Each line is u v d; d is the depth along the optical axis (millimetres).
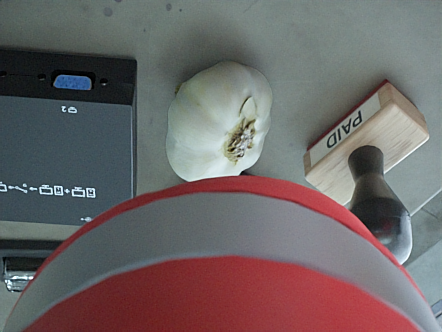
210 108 273
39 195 315
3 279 387
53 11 287
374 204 279
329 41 295
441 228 1786
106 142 294
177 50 299
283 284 77
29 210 321
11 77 286
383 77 307
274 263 82
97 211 321
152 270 81
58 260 101
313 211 102
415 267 1885
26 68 290
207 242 86
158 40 295
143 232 92
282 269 80
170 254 84
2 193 314
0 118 286
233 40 295
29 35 294
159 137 330
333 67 304
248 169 342
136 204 103
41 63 292
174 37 294
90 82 289
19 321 89
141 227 94
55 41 296
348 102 316
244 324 68
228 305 71
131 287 78
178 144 281
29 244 374
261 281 77
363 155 305
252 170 343
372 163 302
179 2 284
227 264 80
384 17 287
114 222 100
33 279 106
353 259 91
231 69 281
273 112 320
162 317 70
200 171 284
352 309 76
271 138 330
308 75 306
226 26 291
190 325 68
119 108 283
